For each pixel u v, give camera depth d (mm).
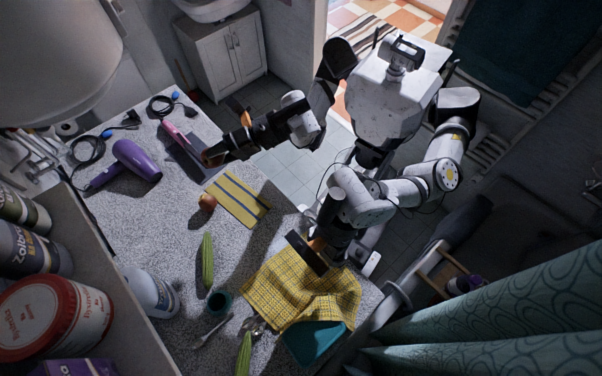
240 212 1025
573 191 1284
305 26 1967
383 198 581
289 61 2373
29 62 575
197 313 869
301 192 2085
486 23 1052
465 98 812
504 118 1320
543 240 1444
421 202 675
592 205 1259
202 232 992
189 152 1117
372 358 1014
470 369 313
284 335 763
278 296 884
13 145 951
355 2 3241
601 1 807
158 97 1287
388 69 854
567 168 1245
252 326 851
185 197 1058
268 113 740
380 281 1782
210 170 1110
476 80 1313
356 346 1122
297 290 876
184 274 925
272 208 1034
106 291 489
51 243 485
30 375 322
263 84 2621
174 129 1159
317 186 2107
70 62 630
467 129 791
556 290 284
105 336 452
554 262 307
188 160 1133
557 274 288
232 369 799
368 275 1627
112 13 736
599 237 1320
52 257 464
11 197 477
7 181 742
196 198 1056
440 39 1320
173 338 837
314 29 1912
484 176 1505
